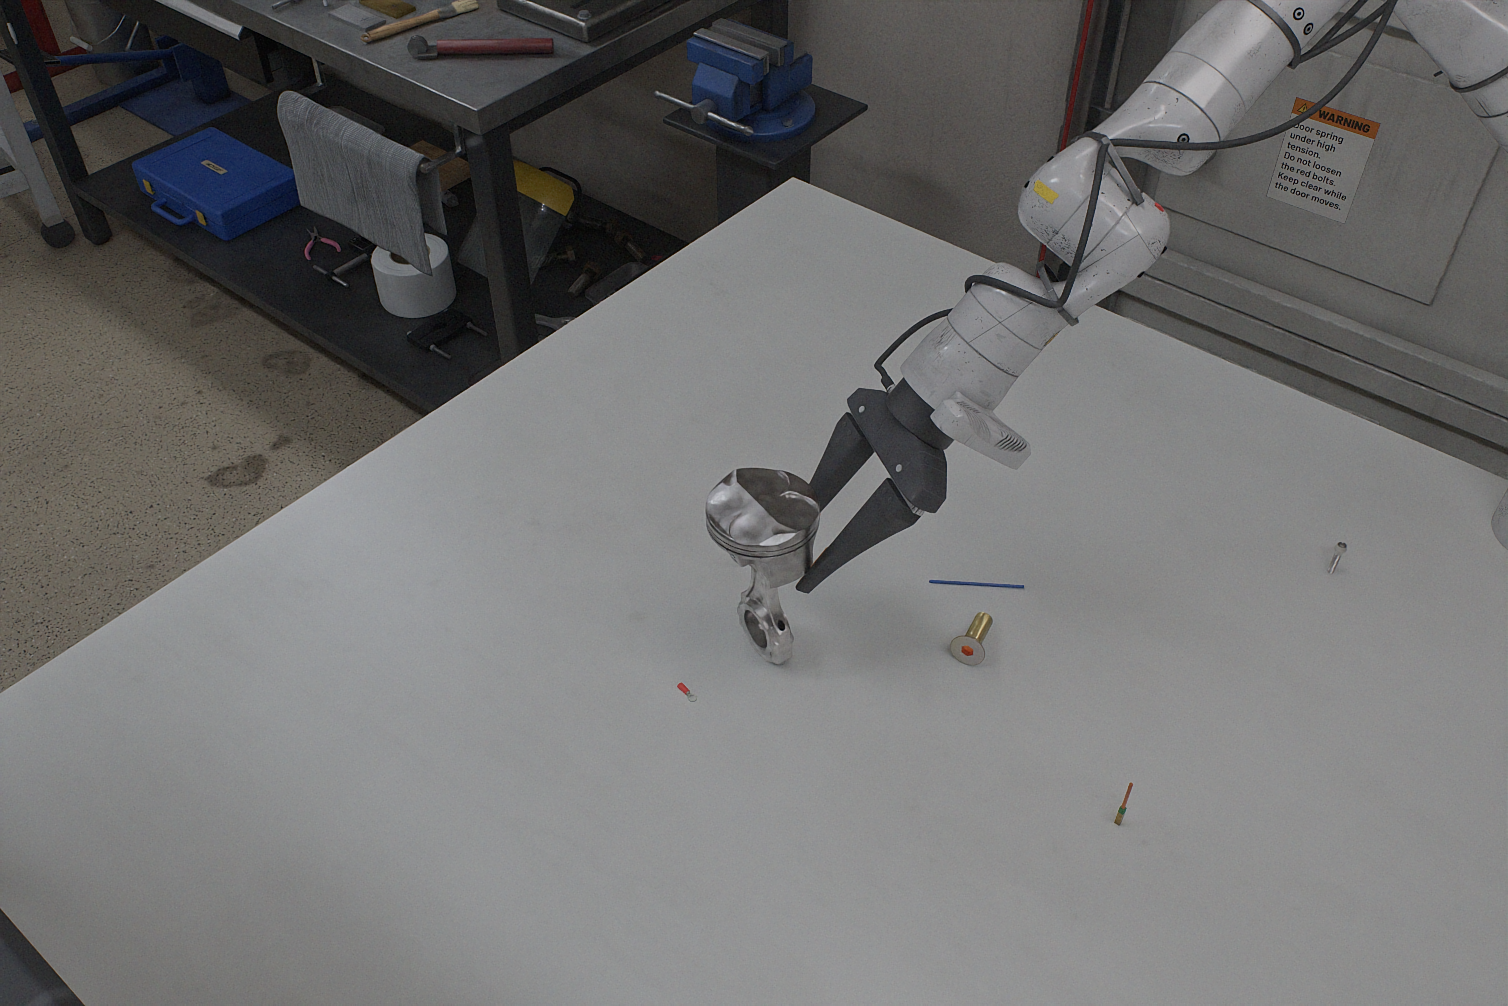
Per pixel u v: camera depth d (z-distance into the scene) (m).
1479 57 0.972
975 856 1.015
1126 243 0.915
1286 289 2.066
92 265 3.185
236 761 1.081
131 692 1.132
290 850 1.023
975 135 2.316
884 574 1.223
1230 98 0.912
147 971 0.953
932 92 2.324
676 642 1.167
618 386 1.419
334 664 1.152
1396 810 1.041
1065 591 1.206
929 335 0.993
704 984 0.944
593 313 1.512
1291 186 1.960
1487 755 1.077
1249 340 2.119
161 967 0.955
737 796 1.054
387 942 0.968
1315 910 0.981
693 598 1.204
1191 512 1.278
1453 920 0.975
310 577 1.225
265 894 0.996
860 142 2.493
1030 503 1.288
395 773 1.072
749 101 1.934
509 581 1.220
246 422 2.771
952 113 2.322
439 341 2.649
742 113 1.934
